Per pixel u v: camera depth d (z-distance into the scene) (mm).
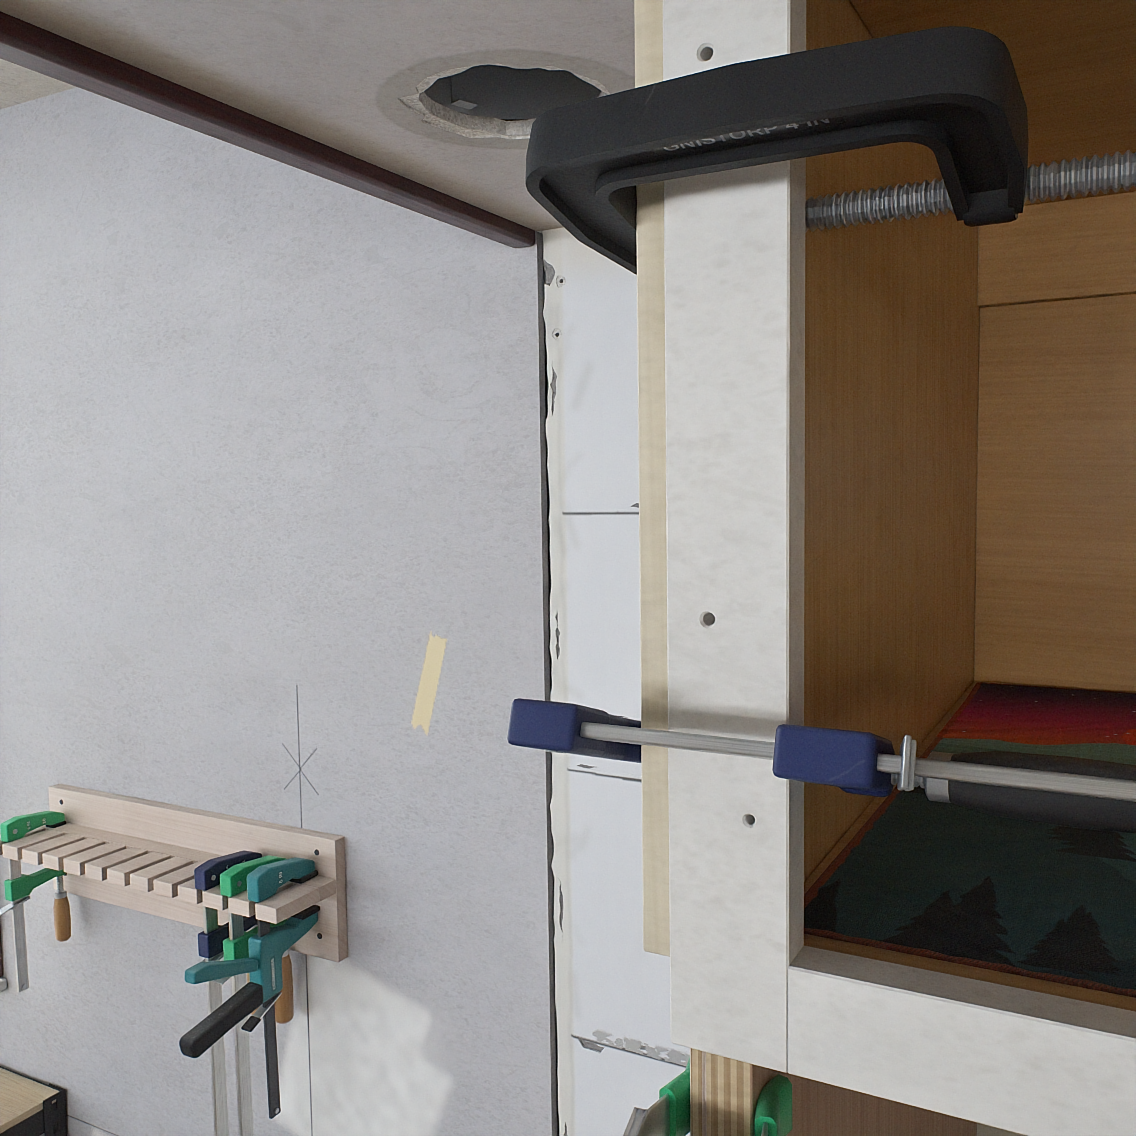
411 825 1294
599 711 364
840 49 294
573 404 1144
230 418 1387
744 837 371
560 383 1150
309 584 1344
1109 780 277
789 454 354
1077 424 853
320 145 848
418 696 1273
